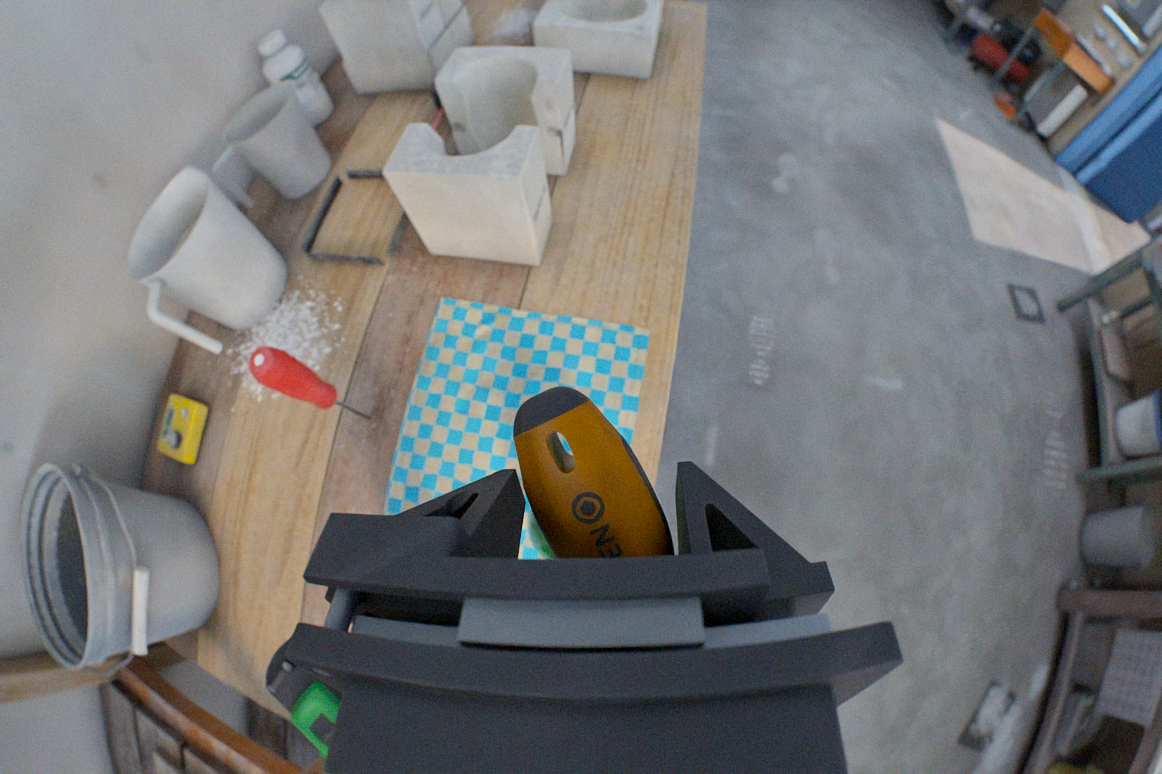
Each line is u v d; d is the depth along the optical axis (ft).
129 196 1.099
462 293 1.571
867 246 4.730
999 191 5.070
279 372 0.895
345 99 1.899
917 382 4.304
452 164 1.131
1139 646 1.753
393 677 0.187
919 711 3.388
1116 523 3.029
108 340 1.175
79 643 0.746
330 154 1.790
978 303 4.545
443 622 0.261
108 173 0.949
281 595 1.316
